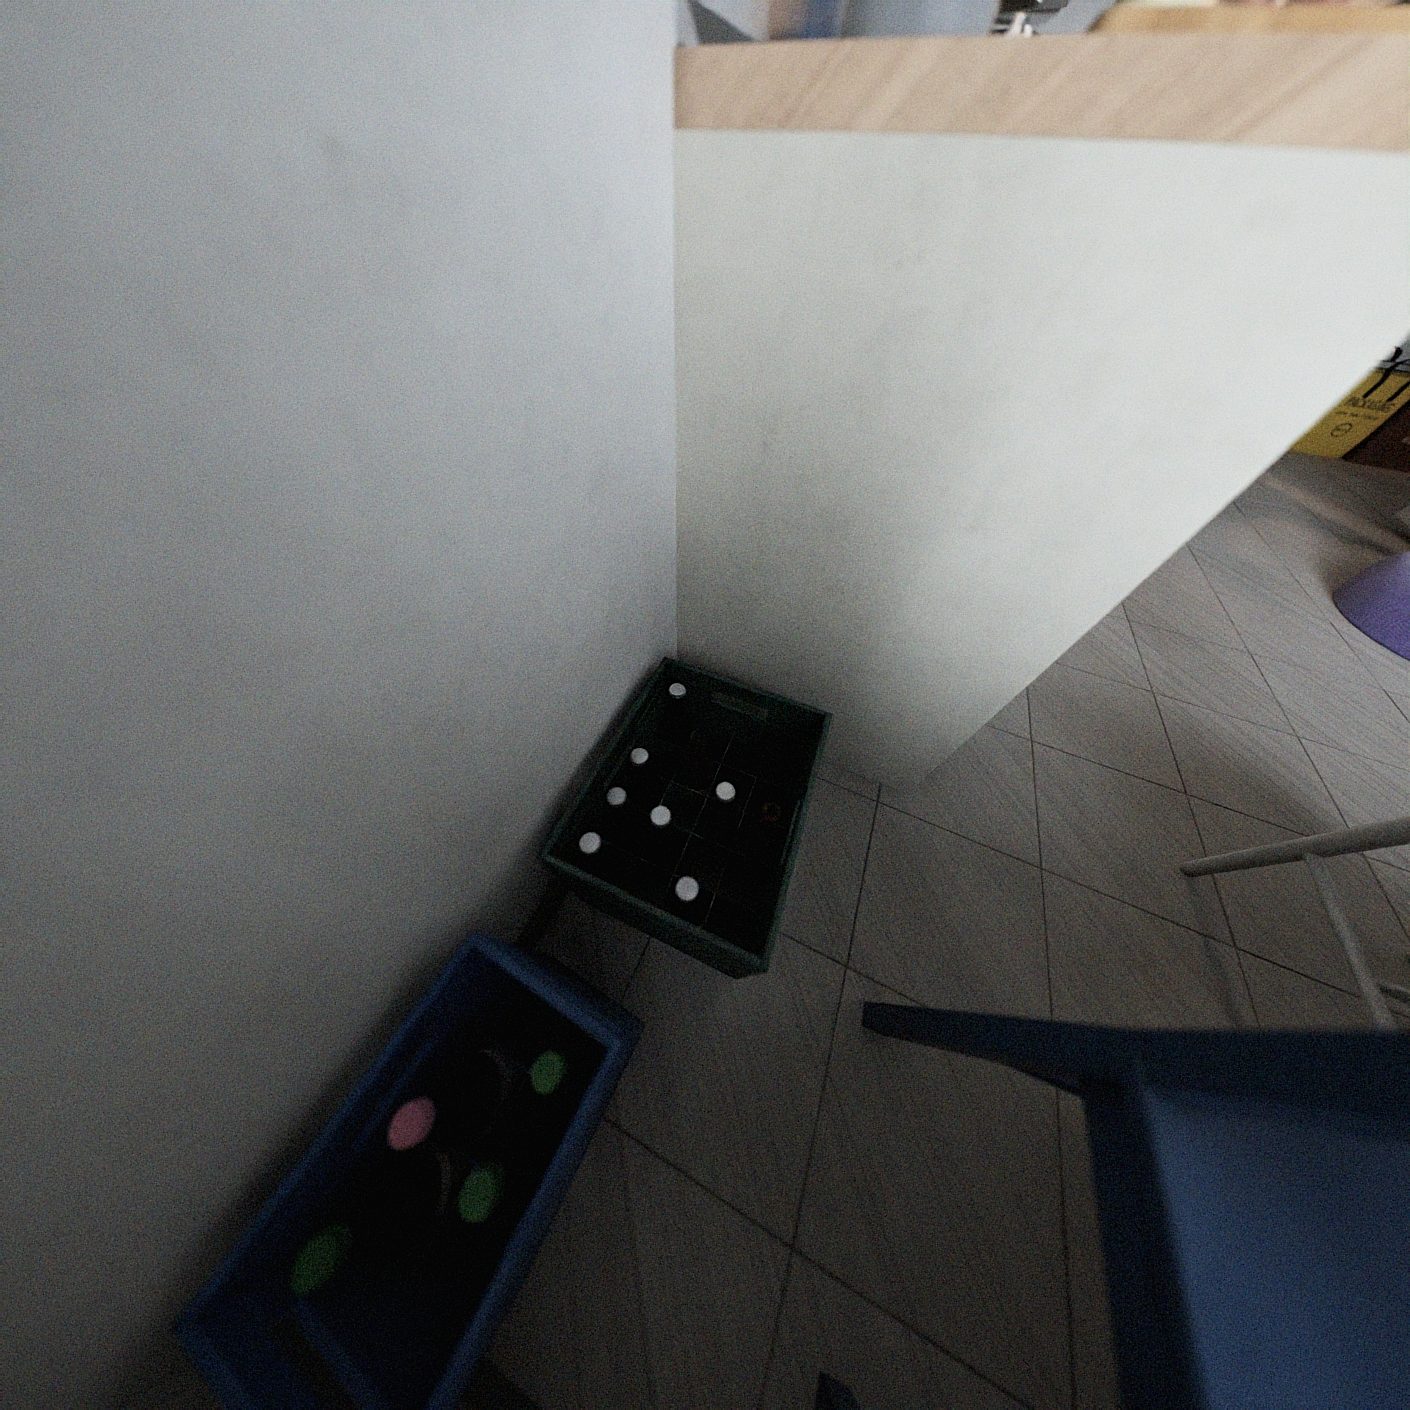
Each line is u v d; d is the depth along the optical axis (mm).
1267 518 1751
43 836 167
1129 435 361
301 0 152
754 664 802
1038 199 295
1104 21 266
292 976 299
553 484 369
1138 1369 234
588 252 314
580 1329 459
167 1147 257
